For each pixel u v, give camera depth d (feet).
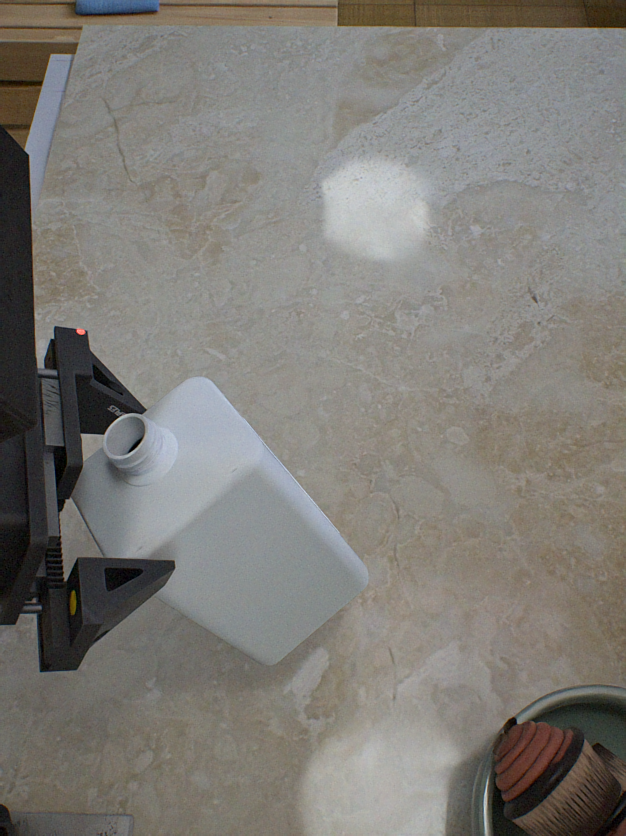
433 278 2.530
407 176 2.748
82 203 2.697
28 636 1.989
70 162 2.792
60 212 2.678
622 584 2.042
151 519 1.222
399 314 2.463
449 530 2.117
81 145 2.833
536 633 1.983
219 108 2.922
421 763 1.840
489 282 2.521
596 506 2.148
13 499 1.082
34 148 2.841
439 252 2.582
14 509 1.073
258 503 1.296
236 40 3.110
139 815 1.792
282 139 2.841
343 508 2.150
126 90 2.973
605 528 2.117
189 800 1.806
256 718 1.890
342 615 2.009
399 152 2.805
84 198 2.709
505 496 2.164
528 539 2.103
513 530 2.116
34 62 4.551
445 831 1.772
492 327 2.436
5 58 4.540
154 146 2.828
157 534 1.217
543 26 6.870
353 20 6.929
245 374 2.360
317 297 2.497
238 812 1.793
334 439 2.252
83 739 1.871
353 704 1.904
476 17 6.936
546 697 1.649
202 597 1.369
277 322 2.451
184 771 1.835
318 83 2.984
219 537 1.294
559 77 2.991
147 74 3.016
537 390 2.326
